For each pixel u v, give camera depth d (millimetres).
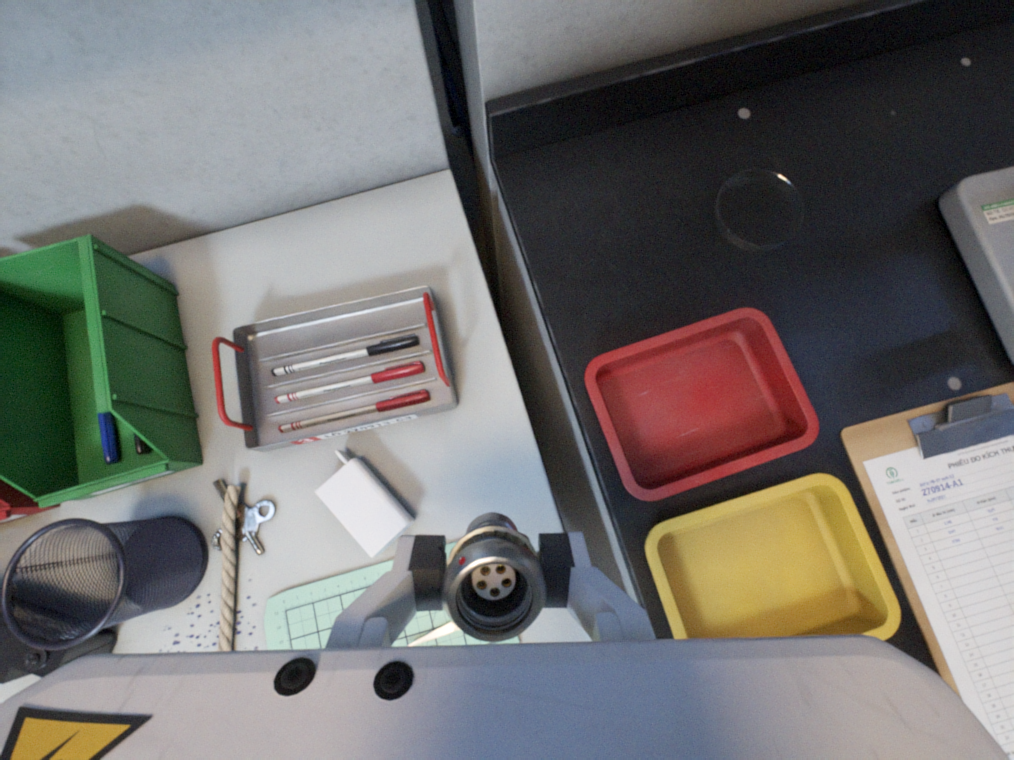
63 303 467
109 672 98
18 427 407
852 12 458
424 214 508
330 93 396
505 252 656
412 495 446
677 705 94
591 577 135
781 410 428
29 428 417
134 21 307
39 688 94
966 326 453
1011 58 516
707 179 490
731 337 448
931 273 464
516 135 474
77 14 295
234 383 471
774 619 397
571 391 445
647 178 491
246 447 429
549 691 96
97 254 398
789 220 479
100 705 92
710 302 461
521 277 572
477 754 86
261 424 458
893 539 410
